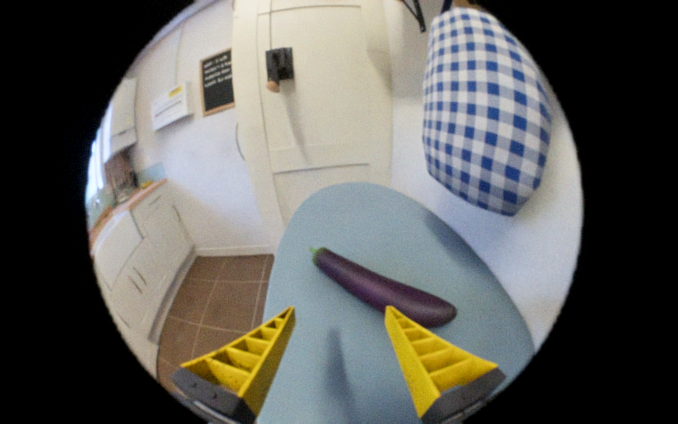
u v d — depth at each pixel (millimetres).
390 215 396
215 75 791
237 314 986
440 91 150
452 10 69
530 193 97
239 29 326
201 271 1317
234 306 1042
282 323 88
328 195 508
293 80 469
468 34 76
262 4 280
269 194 649
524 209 151
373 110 540
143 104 682
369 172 658
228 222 1361
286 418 79
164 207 1054
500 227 203
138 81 505
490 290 184
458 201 313
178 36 448
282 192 658
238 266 1404
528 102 62
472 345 125
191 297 1045
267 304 216
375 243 318
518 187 104
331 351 158
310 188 664
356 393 110
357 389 115
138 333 365
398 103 498
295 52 420
